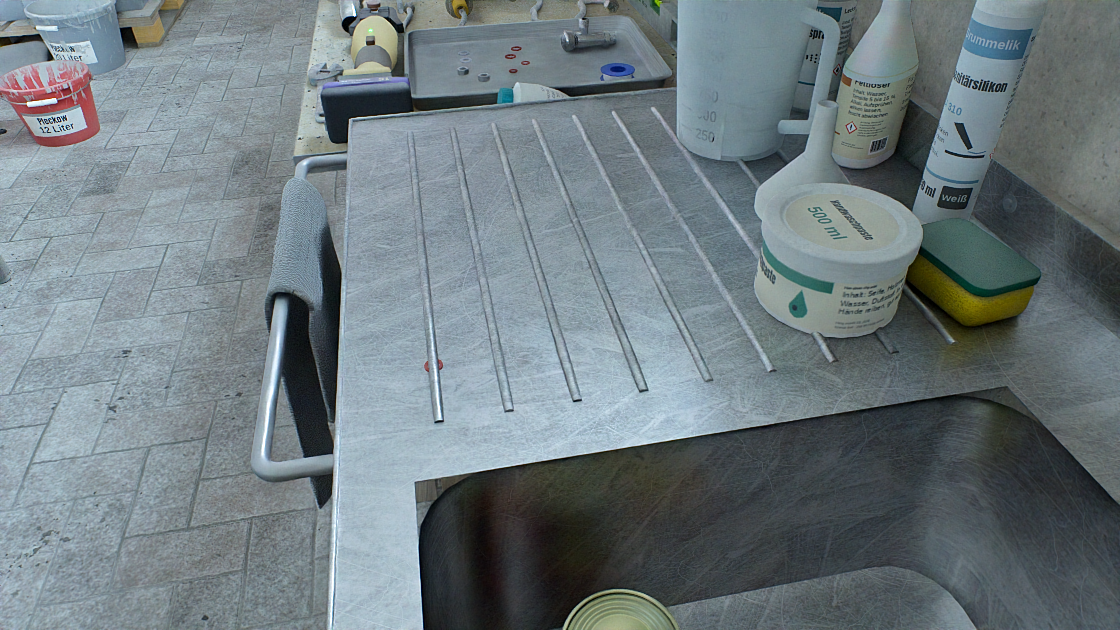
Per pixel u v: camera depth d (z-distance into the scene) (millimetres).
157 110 3133
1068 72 652
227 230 2399
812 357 592
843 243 583
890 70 758
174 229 2410
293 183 842
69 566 1464
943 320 624
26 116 2794
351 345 613
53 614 1386
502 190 804
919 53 842
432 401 559
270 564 1459
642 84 1154
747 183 806
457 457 520
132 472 1642
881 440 567
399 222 758
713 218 753
